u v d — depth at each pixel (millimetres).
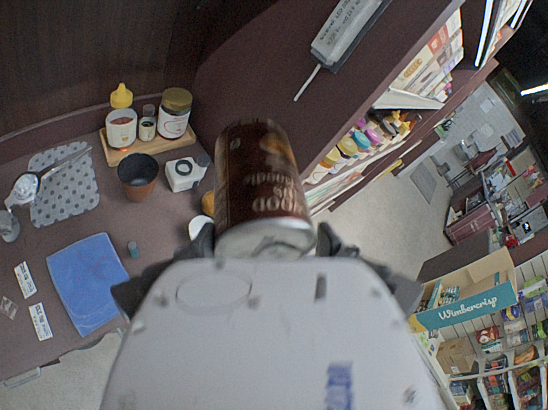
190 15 372
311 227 153
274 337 57
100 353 767
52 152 364
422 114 1128
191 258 120
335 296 76
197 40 443
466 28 489
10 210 245
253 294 77
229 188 161
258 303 71
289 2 283
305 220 152
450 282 1504
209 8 380
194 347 52
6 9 98
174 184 443
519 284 1018
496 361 1115
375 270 116
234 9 362
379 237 2119
